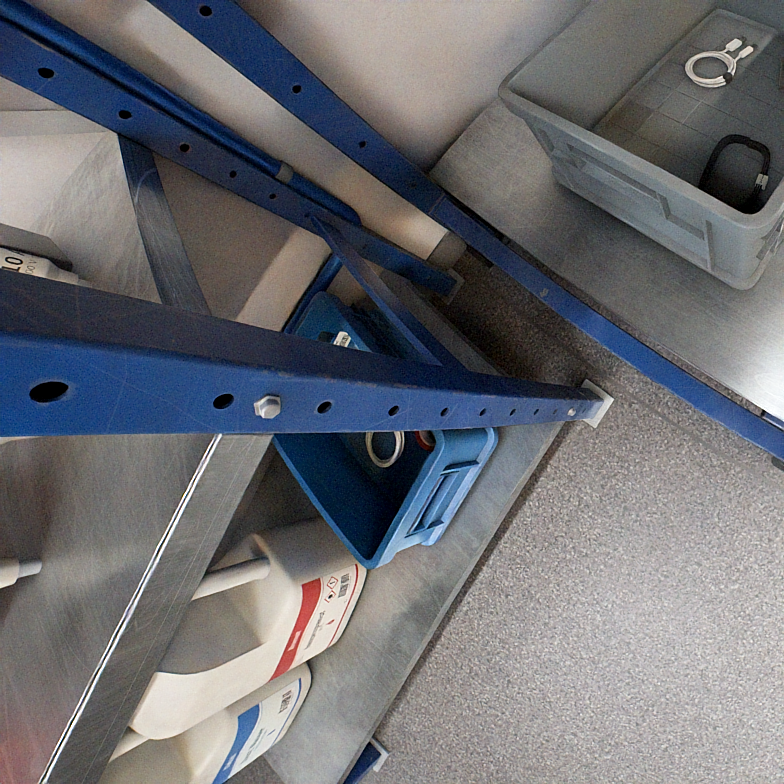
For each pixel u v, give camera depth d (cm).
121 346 5.5
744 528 53.4
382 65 36.6
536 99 37.3
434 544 38.7
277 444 30.7
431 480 32.2
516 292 64.3
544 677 43.8
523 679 43.3
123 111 15.1
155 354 6.4
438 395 21.8
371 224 46.3
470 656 43.8
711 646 47.0
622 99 50.8
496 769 36.9
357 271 31.8
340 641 32.3
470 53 47.5
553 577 49.7
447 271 64.7
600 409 58.1
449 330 48.0
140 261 11.0
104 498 7.3
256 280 32.4
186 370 7.3
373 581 36.0
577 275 44.6
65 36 10.0
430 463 31.8
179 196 21.7
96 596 5.9
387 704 30.8
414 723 38.2
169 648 14.9
